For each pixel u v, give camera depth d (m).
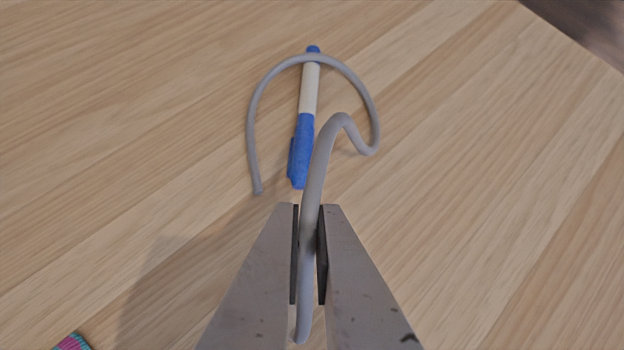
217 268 0.218
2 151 0.233
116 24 0.293
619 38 1.755
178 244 0.221
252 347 0.069
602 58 1.670
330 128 0.126
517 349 0.219
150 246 0.218
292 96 0.284
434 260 0.238
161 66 0.280
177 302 0.206
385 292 0.085
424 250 0.240
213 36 0.301
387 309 0.080
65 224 0.218
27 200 0.221
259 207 0.239
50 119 0.248
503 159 0.282
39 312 0.195
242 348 0.069
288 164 0.249
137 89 0.268
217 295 0.211
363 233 0.240
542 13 1.766
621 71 1.646
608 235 0.264
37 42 0.275
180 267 0.215
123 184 0.234
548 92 0.323
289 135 0.267
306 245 0.118
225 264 0.219
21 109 0.248
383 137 0.277
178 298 0.207
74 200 0.225
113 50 0.281
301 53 0.305
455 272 0.236
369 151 0.221
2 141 0.236
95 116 0.253
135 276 0.210
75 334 0.189
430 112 0.294
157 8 0.307
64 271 0.206
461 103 0.303
